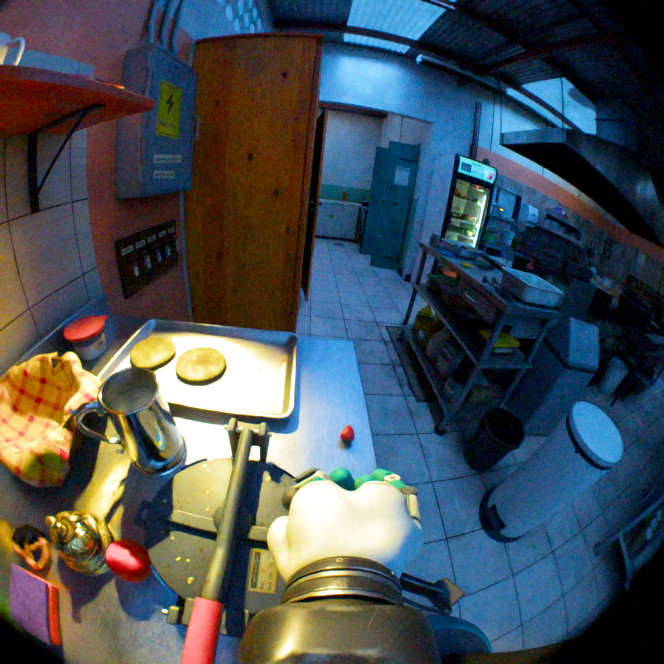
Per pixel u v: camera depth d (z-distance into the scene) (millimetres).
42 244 383
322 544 97
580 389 965
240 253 1186
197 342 579
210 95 840
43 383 318
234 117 894
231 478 237
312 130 927
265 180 1027
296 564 93
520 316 986
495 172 2248
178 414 393
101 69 351
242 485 234
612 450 357
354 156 5405
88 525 161
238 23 1043
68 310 496
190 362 498
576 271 1217
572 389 986
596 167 857
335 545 95
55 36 149
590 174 1121
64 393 338
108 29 277
